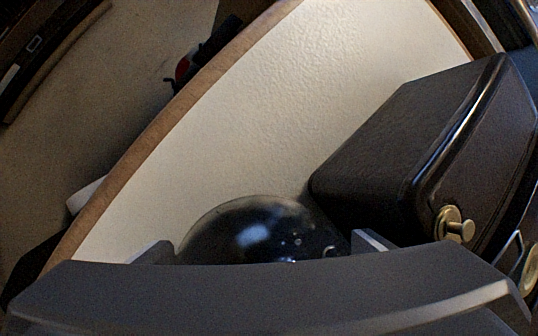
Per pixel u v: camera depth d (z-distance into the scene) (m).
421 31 0.206
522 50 1.058
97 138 0.872
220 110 0.168
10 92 0.653
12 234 0.777
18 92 0.690
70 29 0.732
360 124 0.190
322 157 0.183
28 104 0.798
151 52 0.913
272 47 0.175
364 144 0.158
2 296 0.616
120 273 0.054
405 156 0.113
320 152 0.183
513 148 0.110
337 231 0.186
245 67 0.171
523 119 0.114
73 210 0.697
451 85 0.132
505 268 0.095
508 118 0.109
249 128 0.172
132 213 0.156
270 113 0.175
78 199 0.683
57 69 0.826
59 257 0.145
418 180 0.094
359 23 0.191
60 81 0.831
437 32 0.211
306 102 0.181
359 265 0.054
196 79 0.168
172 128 0.163
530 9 0.459
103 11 0.844
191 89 0.166
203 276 0.054
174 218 0.162
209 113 0.166
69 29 0.734
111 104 0.883
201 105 0.165
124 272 0.055
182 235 0.163
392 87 0.197
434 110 0.125
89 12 0.759
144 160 0.159
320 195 0.165
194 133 0.165
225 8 0.532
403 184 0.099
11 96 0.661
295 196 0.179
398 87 0.198
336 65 0.186
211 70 0.169
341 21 0.187
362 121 0.190
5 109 0.666
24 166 0.797
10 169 0.780
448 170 0.097
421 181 0.094
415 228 0.096
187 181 0.164
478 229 0.103
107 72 0.876
